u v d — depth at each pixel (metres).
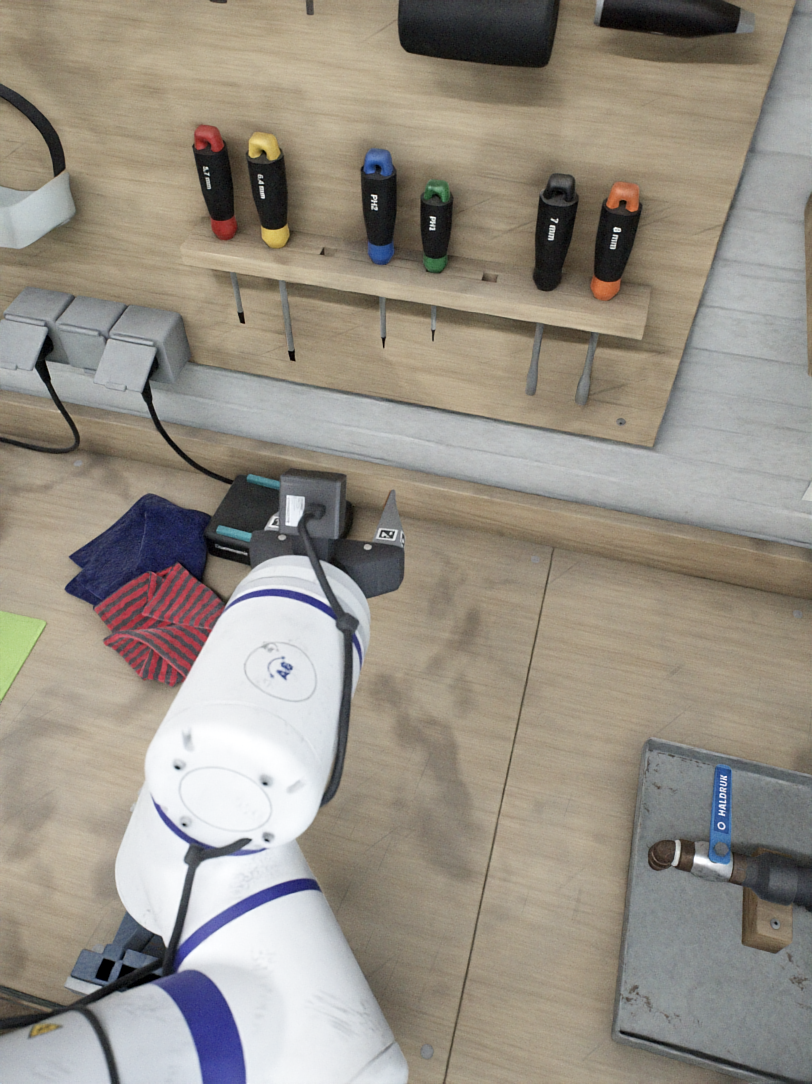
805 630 1.029
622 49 0.641
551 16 0.575
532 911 0.835
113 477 1.180
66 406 1.165
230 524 1.065
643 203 0.728
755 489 0.973
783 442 0.913
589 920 0.830
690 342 0.847
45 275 0.974
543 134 0.705
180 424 1.152
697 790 0.905
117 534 1.087
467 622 1.036
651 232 0.746
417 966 0.805
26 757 0.932
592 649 1.013
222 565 1.089
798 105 0.659
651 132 0.682
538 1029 0.773
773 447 0.920
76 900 0.841
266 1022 0.466
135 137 0.807
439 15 0.586
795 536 1.014
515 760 0.929
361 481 1.103
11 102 0.767
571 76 0.665
